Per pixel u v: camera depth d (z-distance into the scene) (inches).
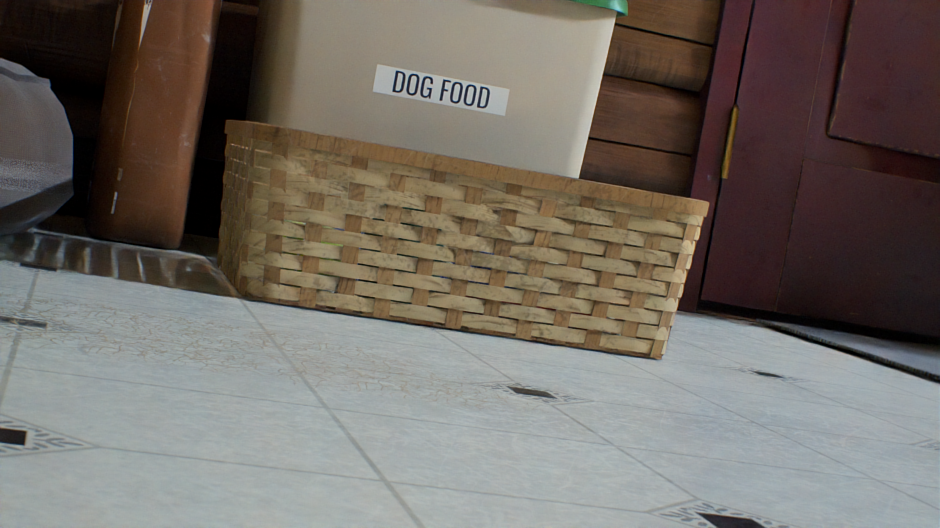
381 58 65.48
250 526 21.61
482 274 52.50
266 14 70.40
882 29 85.28
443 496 25.80
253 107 71.38
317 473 25.89
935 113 86.54
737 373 55.05
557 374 45.49
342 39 64.99
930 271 87.07
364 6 65.02
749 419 42.80
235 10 77.44
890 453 40.83
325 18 64.71
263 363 37.43
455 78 66.33
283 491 24.12
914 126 86.31
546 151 67.71
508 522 24.69
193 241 72.91
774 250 84.67
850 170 85.30
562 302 53.25
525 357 48.48
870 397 54.73
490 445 31.49
